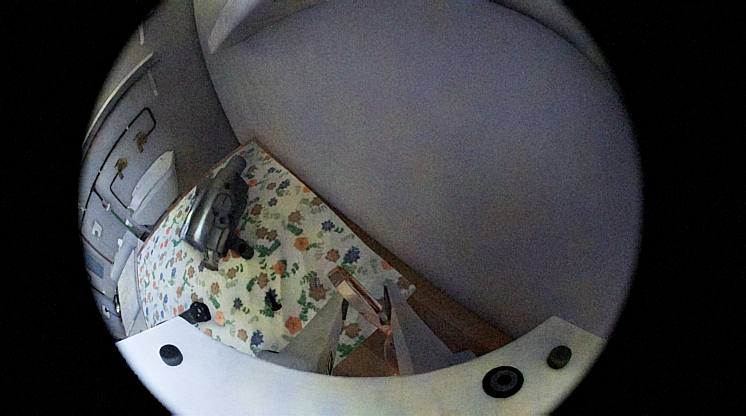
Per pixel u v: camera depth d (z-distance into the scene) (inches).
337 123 5.21
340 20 2.44
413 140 3.71
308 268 8.41
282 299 7.39
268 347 5.79
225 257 8.13
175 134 20.38
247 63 6.50
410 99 3.04
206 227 7.70
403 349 2.02
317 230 9.69
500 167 2.54
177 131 20.50
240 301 7.06
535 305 3.20
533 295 3.16
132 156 11.87
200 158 28.64
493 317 5.63
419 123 3.29
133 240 12.91
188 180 28.06
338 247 9.09
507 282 3.91
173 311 5.49
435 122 3.02
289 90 5.73
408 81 2.78
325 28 2.80
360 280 8.06
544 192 1.99
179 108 18.31
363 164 5.73
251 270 8.18
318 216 10.22
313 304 7.34
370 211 7.67
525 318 3.85
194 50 13.13
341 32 2.70
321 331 2.33
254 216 10.26
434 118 2.97
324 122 5.65
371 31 2.35
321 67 3.89
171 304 5.75
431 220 5.06
